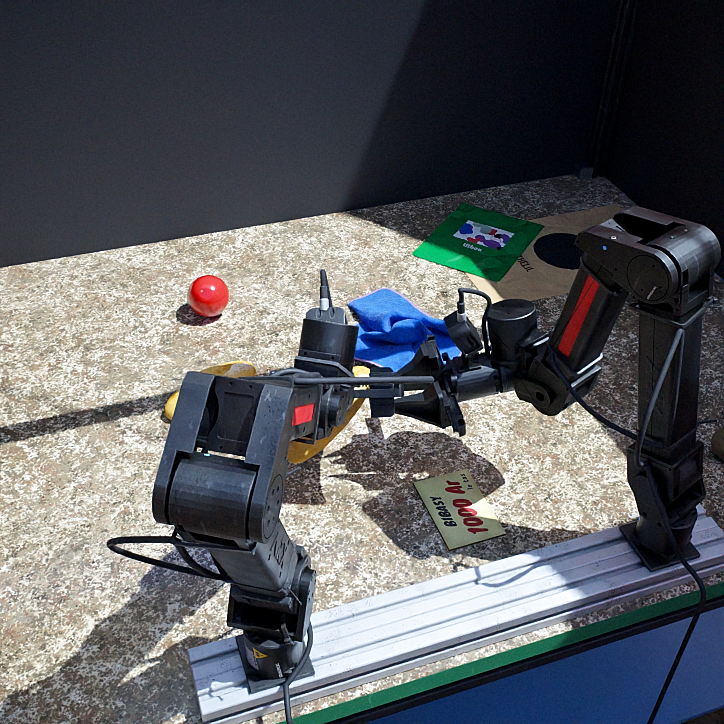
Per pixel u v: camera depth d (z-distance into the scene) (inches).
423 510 46.58
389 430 51.10
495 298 61.03
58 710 37.78
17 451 49.29
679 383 36.27
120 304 59.86
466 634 39.24
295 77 61.59
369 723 58.77
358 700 38.65
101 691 38.48
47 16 53.95
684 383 37.49
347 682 38.36
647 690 60.94
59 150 59.20
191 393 26.75
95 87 57.48
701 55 60.87
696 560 42.44
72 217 62.40
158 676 39.07
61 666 39.35
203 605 41.89
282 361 55.62
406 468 48.85
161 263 63.70
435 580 41.29
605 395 53.74
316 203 68.37
